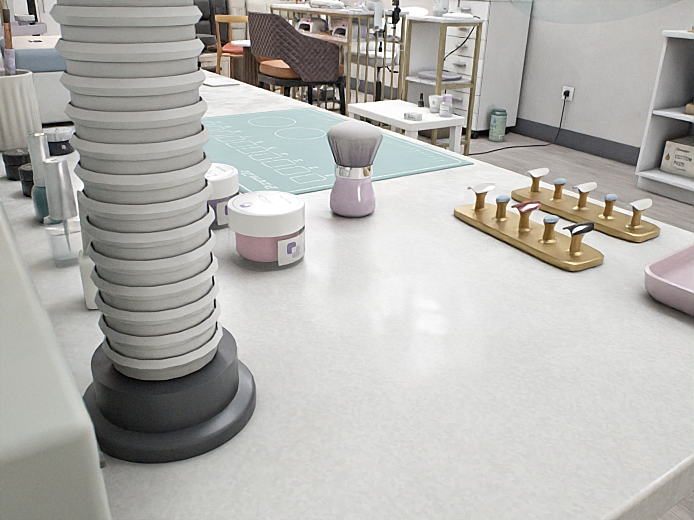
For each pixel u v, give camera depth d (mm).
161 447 257
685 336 367
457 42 4078
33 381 104
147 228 233
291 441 274
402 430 283
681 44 2982
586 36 3740
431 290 414
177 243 241
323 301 396
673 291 389
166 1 207
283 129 844
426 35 3411
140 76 211
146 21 203
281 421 287
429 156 732
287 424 285
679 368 335
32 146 482
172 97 220
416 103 3547
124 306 248
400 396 307
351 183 526
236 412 278
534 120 4211
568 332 368
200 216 248
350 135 503
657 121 3107
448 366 332
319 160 702
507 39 3983
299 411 294
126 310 248
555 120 4065
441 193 608
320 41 3749
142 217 229
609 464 266
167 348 256
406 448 272
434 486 252
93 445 98
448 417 293
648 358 344
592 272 448
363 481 253
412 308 390
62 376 106
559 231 522
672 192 3091
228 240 483
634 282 434
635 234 502
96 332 353
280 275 429
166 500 241
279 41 3663
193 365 267
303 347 345
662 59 2945
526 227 502
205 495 244
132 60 206
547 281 432
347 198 528
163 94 217
